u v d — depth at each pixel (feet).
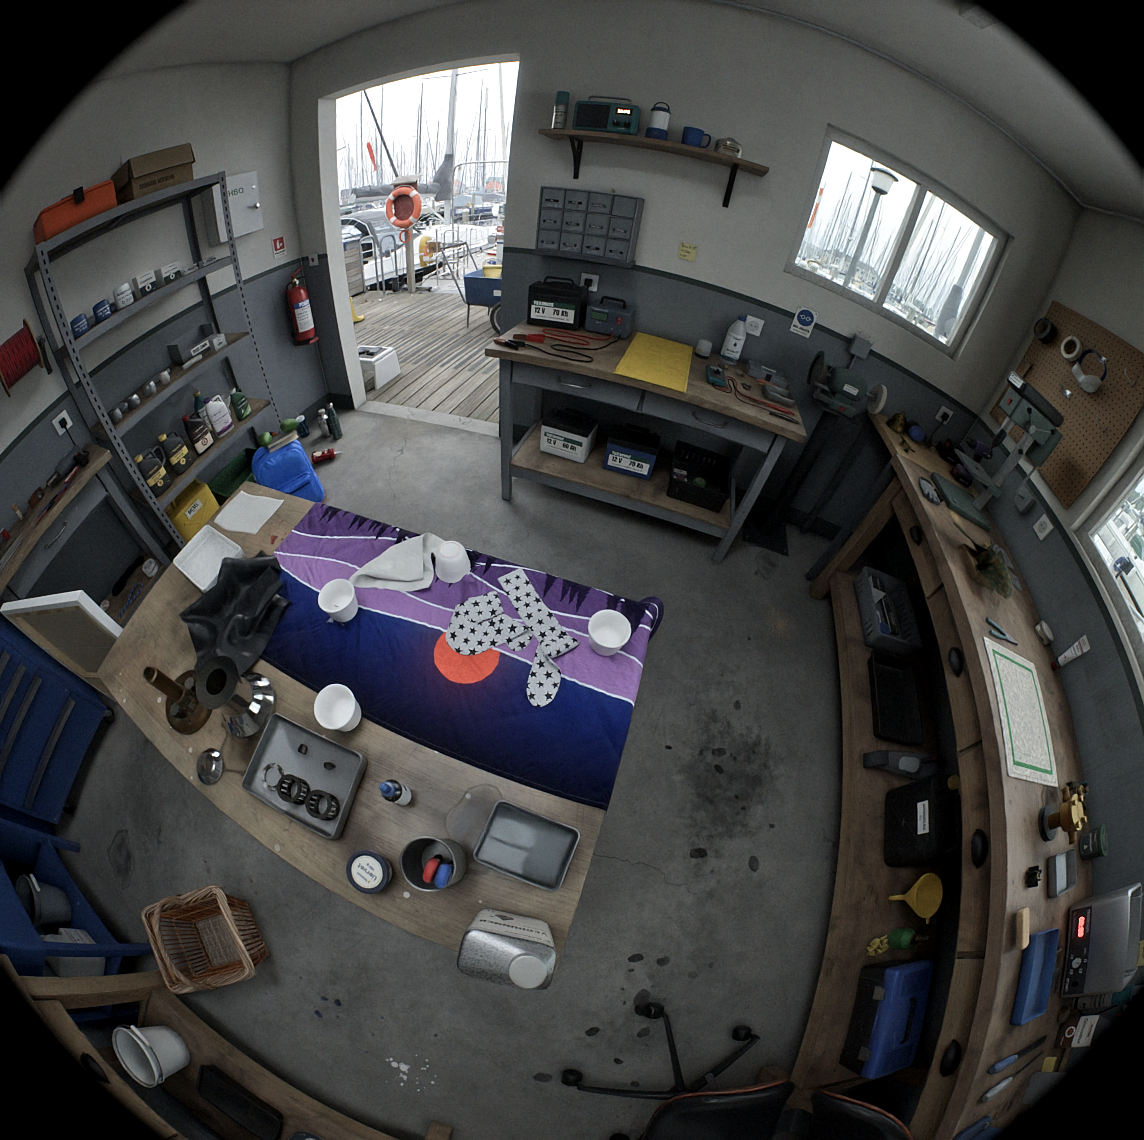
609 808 4.132
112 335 2.518
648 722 4.829
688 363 5.056
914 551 3.847
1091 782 1.434
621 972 2.954
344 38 1.752
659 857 3.815
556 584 2.682
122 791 2.731
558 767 1.976
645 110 2.947
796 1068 1.711
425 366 9.982
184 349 3.832
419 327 12.031
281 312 5.701
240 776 1.595
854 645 4.909
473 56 2.414
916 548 3.816
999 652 2.378
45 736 1.819
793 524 7.543
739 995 2.737
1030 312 2.666
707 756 4.613
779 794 4.338
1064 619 2.426
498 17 1.842
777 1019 2.472
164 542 4.840
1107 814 1.072
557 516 6.808
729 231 4.064
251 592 2.206
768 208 3.613
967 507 3.711
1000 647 2.416
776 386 5.075
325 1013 2.075
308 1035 1.810
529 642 2.398
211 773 1.510
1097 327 1.494
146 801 2.827
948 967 1.919
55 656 1.865
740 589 6.329
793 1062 2.017
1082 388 2.026
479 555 2.751
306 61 1.949
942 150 1.783
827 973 2.407
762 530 7.161
